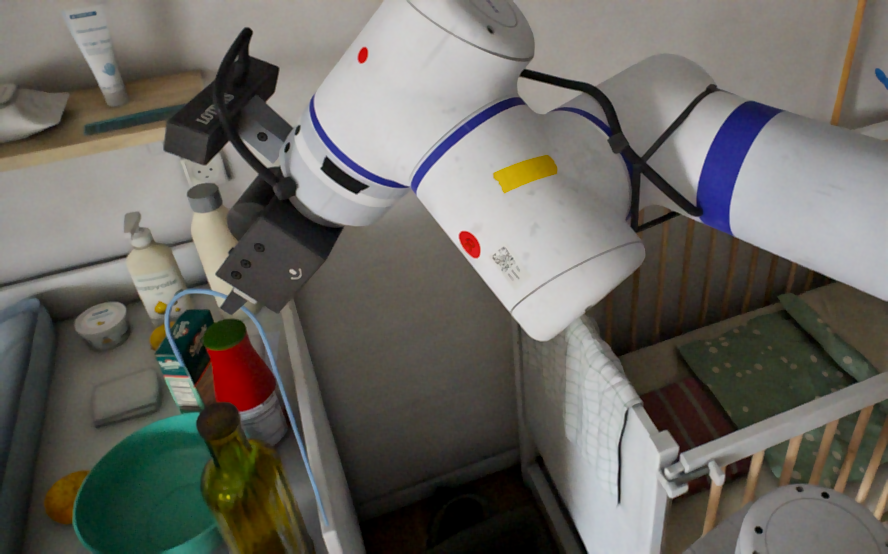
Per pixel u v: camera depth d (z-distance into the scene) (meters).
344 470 1.826
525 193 0.460
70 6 1.073
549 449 1.685
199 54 1.178
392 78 0.473
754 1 1.562
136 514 0.968
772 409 1.661
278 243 0.539
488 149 0.465
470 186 0.464
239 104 0.530
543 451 1.746
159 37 1.141
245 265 0.552
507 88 0.491
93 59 1.045
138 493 0.988
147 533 0.954
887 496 1.410
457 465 1.993
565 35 1.424
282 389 0.710
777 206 0.482
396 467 1.898
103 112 1.070
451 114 0.469
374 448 1.827
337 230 0.572
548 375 1.499
